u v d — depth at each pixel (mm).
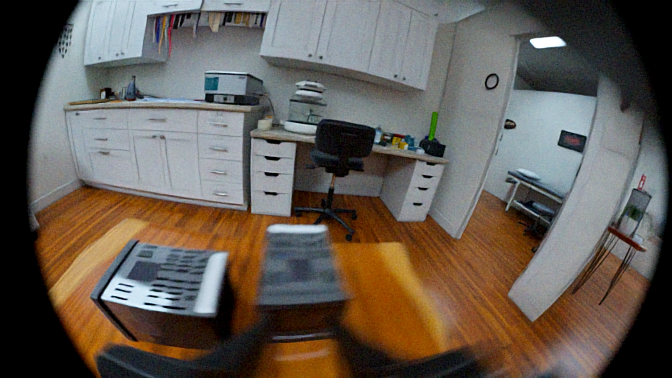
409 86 1599
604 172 518
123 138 963
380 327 168
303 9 1162
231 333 125
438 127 2139
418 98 2025
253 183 1435
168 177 1197
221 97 1146
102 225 757
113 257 130
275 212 1572
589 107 1573
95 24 576
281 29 1196
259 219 1482
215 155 1240
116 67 1072
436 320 178
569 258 662
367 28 1311
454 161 1851
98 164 941
